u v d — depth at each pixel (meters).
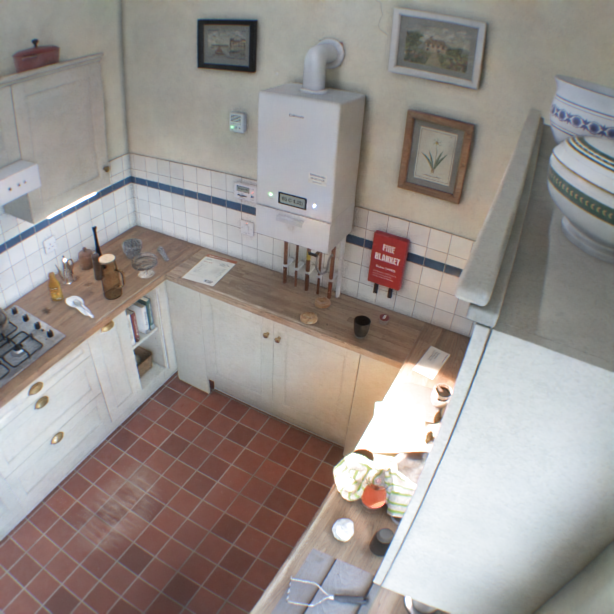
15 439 2.131
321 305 2.636
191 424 3.092
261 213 2.387
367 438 1.949
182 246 3.117
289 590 1.350
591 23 1.487
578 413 0.507
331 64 2.097
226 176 2.745
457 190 2.113
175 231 3.177
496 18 1.660
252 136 2.535
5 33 1.897
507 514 0.645
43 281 2.722
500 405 0.558
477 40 1.722
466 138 1.968
